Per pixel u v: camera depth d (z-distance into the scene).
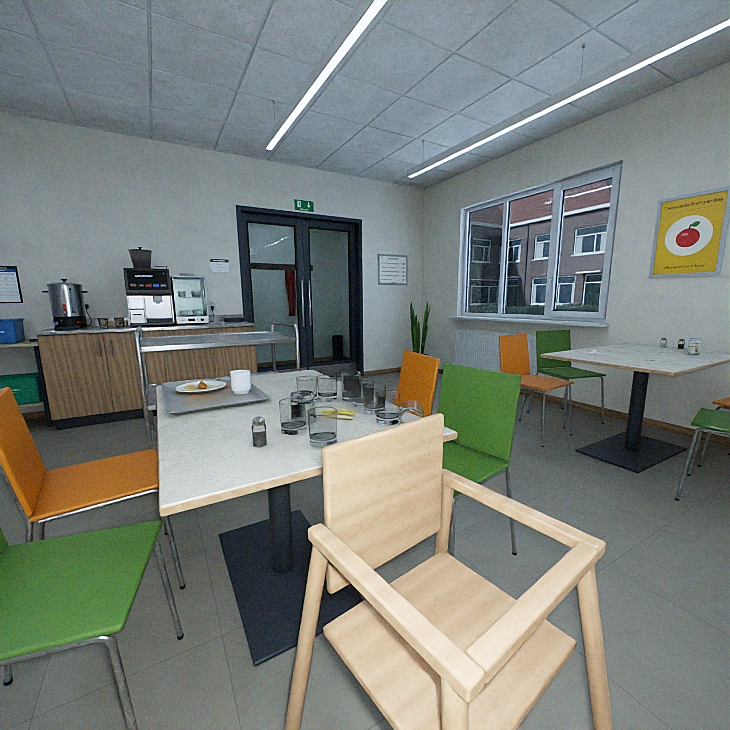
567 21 2.202
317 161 4.392
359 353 5.428
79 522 1.910
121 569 0.937
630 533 1.780
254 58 2.513
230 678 1.114
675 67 2.654
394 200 5.302
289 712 0.694
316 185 4.694
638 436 2.670
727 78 2.614
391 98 3.029
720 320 2.774
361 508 0.665
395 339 5.687
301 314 4.962
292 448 1.001
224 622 1.308
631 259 3.246
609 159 3.319
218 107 3.145
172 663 1.162
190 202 4.019
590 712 1.014
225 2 2.039
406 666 0.582
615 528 1.820
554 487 2.218
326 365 5.267
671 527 1.824
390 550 0.730
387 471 0.694
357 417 1.260
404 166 4.584
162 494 0.769
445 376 1.781
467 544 1.711
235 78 2.737
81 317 3.398
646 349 2.826
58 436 3.137
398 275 5.523
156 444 2.274
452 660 0.392
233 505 2.055
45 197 3.422
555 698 1.050
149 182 3.806
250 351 3.985
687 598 1.394
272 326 2.806
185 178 3.961
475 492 0.741
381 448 0.676
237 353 3.919
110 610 0.813
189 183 3.987
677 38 1.973
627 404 3.390
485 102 3.104
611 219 3.400
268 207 4.439
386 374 5.598
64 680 1.113
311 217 4.718
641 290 3.203
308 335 5.059
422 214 5.585
